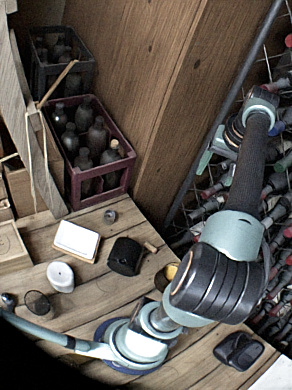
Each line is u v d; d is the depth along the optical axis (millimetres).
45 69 737
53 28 955
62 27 986
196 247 194
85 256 572
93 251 596
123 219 776
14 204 564
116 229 735
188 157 1014
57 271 483
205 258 180
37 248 550
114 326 355
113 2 841
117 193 824
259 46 743
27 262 467
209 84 809
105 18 886
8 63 338
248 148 310
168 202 1163
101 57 931
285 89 745
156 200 1062
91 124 878
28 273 472
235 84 805
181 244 1134
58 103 763
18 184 529
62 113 776
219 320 167
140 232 764
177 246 1117
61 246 559
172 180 1045
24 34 1085
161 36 700
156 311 260
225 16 666
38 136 759
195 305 160
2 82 346
